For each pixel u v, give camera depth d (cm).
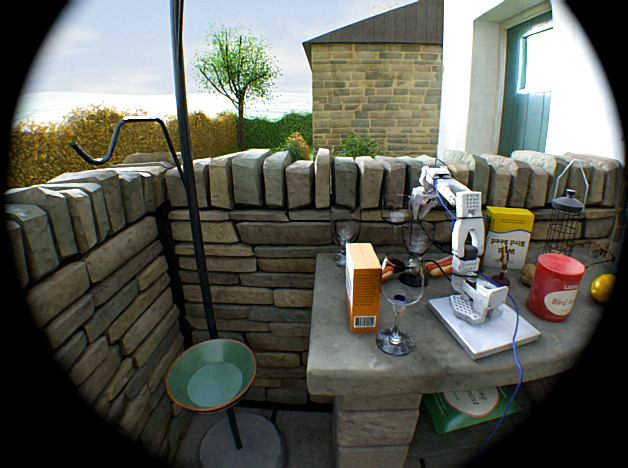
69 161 392.8
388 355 48.6
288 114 1188.1
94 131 444.5
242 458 81.7
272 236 91.7
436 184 66.1
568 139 112.7
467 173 83.9
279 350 106.8
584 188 83.2
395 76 437.7
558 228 87.4
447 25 238.6
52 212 50.5
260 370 108.5
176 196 91.2
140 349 75.9
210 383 60.6
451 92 240.0
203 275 66.5
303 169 88.0
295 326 100.2
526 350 46.2
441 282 71.1
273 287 100.3
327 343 52.0
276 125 1195.5
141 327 77.7
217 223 92.3
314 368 46.3
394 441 59.1
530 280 64.8
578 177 82.0
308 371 46.2
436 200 74.5
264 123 1199.5
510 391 80.0
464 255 57.6
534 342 47.8
